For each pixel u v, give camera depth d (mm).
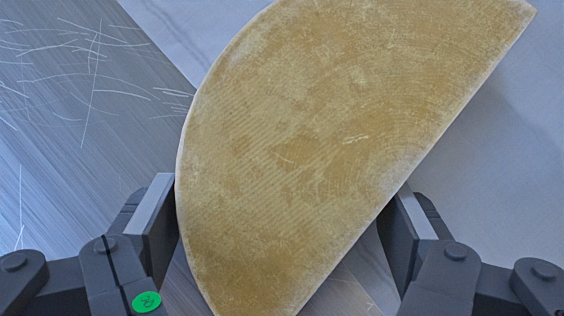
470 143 154
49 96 155
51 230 153
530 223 153
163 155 154
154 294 80
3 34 156
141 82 155
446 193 153
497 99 155
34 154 154
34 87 155
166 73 155
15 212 153
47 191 154
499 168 154
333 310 153
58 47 156
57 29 156
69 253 153
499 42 126
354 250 152
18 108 155
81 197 154
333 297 153
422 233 111
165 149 154
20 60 155
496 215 153
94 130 155
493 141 154
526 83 155
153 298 79
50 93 155
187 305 153
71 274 99
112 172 154
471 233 153
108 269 94
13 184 154
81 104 155
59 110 155
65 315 97
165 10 155
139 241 108
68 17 156
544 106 154
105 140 154
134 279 91
